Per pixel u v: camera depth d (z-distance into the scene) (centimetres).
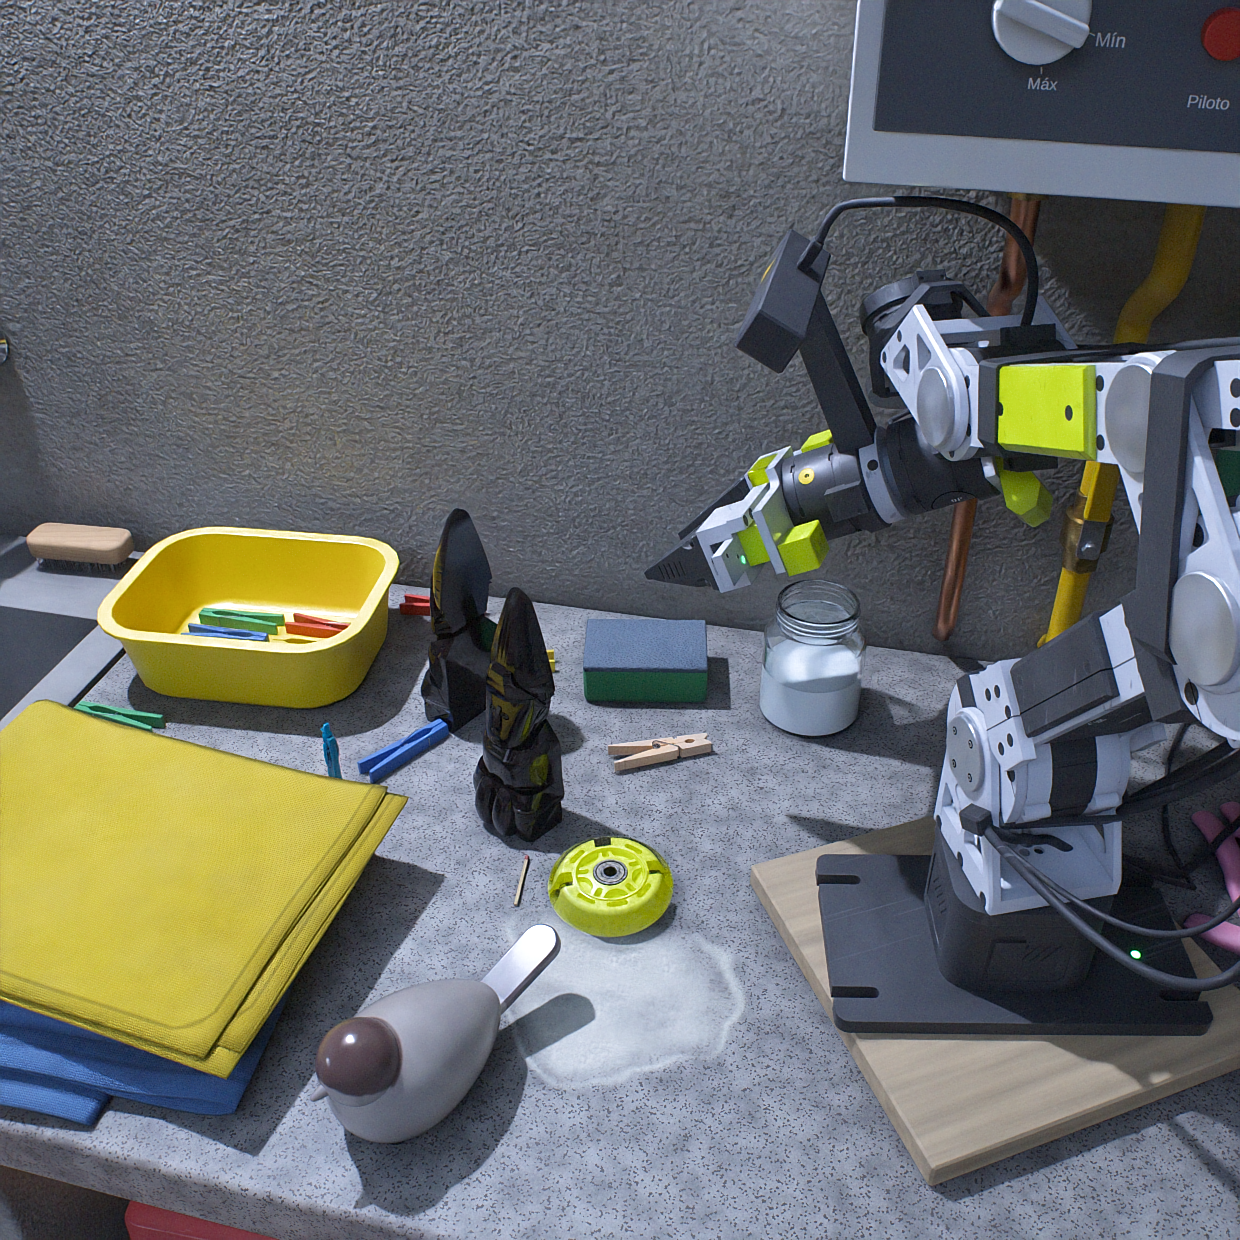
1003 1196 61.7
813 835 83.0
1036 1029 67.3
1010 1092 64.6
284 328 97.8
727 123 80.9
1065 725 55.6
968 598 96.7
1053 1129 63.3
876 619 99.9
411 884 79.7
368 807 77.5
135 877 74.0
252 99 87.7
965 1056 66.5
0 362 106.0
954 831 67.9
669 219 85.5
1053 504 90.6
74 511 114.3
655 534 100.4
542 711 79.0
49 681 97.9
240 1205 63.2
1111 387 46.9
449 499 103.3
